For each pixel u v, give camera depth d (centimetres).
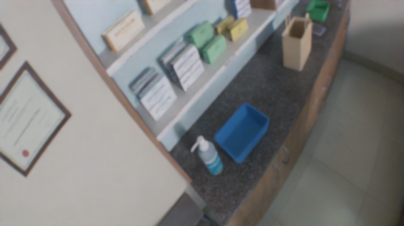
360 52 154.3
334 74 145.8
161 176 92.2
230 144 75.7
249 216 84.8
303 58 82.1
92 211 68.3
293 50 79.6
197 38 64.0
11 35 30.0
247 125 78.0
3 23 27.1
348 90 151.3
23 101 37.5
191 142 85.2
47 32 37.9
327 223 97.9
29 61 36.4
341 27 113.1
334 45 105.0
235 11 73.7
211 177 70.1
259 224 120.9
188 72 57.9
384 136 106.7
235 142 75.3
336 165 118.8
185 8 43.5
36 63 38.2
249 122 78.5
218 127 84.3
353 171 108.4
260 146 69.8
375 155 103.9
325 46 87.2
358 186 99.9
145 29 41.7
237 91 93.7
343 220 92.8
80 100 52.4
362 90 142.5
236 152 72.2
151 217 98.4
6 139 35.1
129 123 69.1
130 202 83.0
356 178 104.0
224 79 96.7
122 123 66.9
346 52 171.0
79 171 59.1
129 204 83.0
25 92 37.4
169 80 68.4
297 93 77.2
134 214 87.8
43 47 38.4
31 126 41.2
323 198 110.0
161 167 89.9
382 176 91.9
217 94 97.0
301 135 103.6
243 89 92.8
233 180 65.7
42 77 40.8
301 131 99.0
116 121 64.8
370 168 101.2
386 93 125.2
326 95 139.4
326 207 105.0
